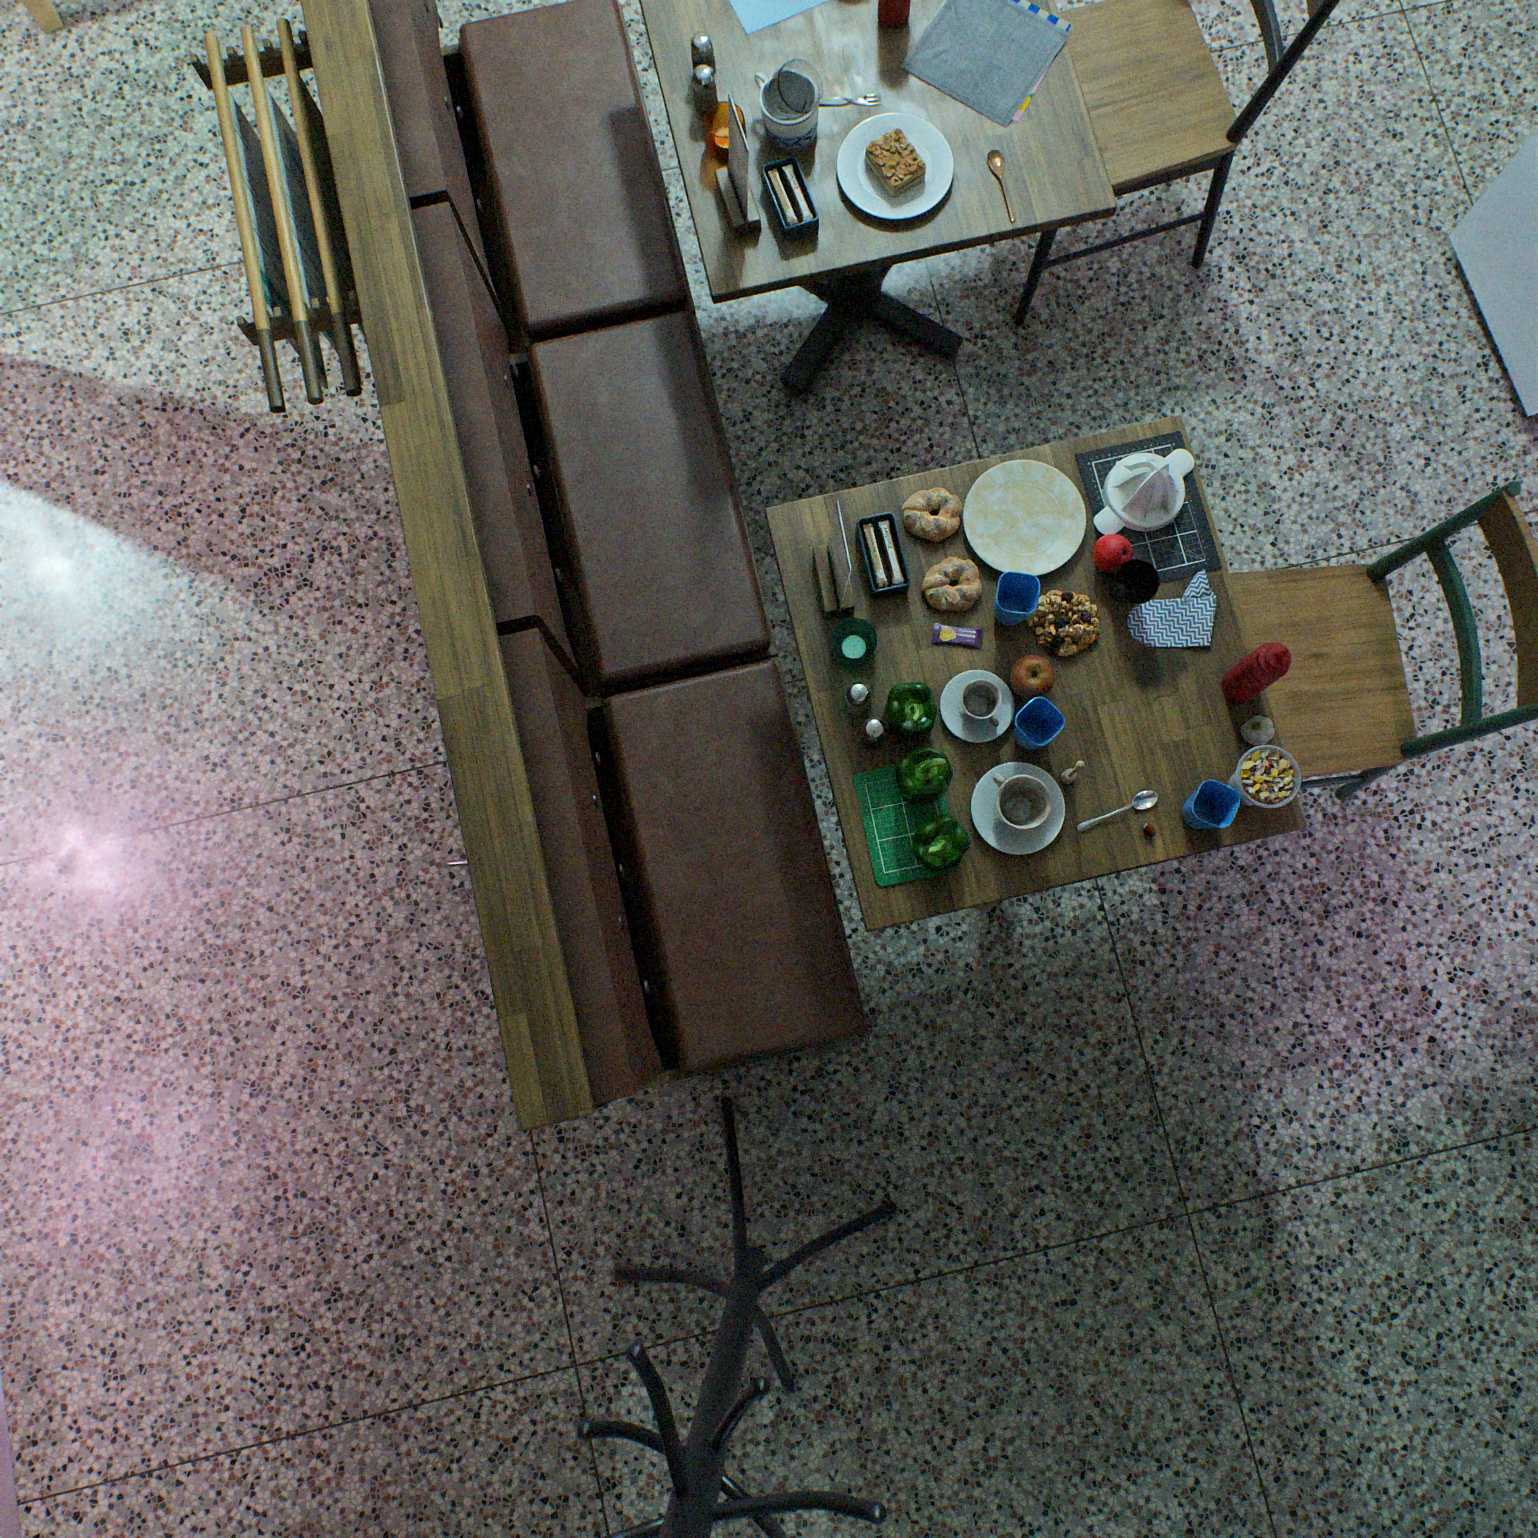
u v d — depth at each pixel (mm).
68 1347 2665
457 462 1934
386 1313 2671
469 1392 2645
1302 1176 2703
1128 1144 2716
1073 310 3030
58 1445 2634
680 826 2358
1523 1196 2693
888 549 2116
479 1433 2632
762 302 3039
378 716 2880
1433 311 3023
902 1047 2752
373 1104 2741
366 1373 2652
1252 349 3010
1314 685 2404
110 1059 2760
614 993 1862
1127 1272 2674
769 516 2163
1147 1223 2690
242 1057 2759
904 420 2987
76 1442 2635
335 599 2926
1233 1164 2708
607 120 2596
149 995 2782
